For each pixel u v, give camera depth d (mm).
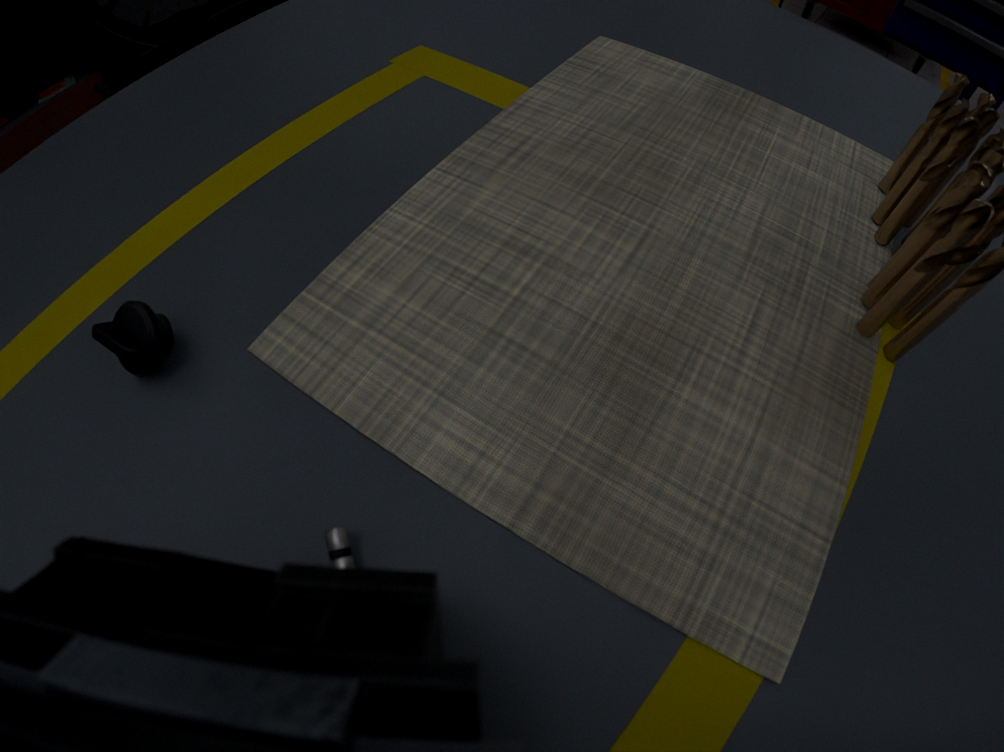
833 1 1951
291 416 191
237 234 239
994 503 173
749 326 213
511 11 368
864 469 182
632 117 288
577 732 140
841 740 134
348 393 195
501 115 285
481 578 164
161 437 185
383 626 63
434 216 241
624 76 314
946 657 144
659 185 257
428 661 53
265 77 319
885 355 208
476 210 244
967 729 130
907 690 140
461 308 215
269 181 259
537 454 184
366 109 292
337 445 186
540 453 184
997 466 181
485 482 179
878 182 273
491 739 139
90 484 174
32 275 229
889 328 217
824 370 203
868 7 1875
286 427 189
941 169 193
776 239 241
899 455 185
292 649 53
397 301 216
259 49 343
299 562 165
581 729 140
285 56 334
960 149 179
